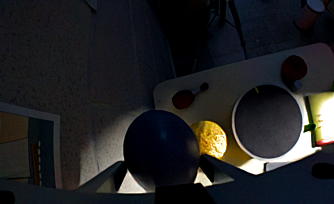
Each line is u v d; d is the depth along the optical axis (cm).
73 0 20.6
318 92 32.9
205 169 10.0
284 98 32.4
